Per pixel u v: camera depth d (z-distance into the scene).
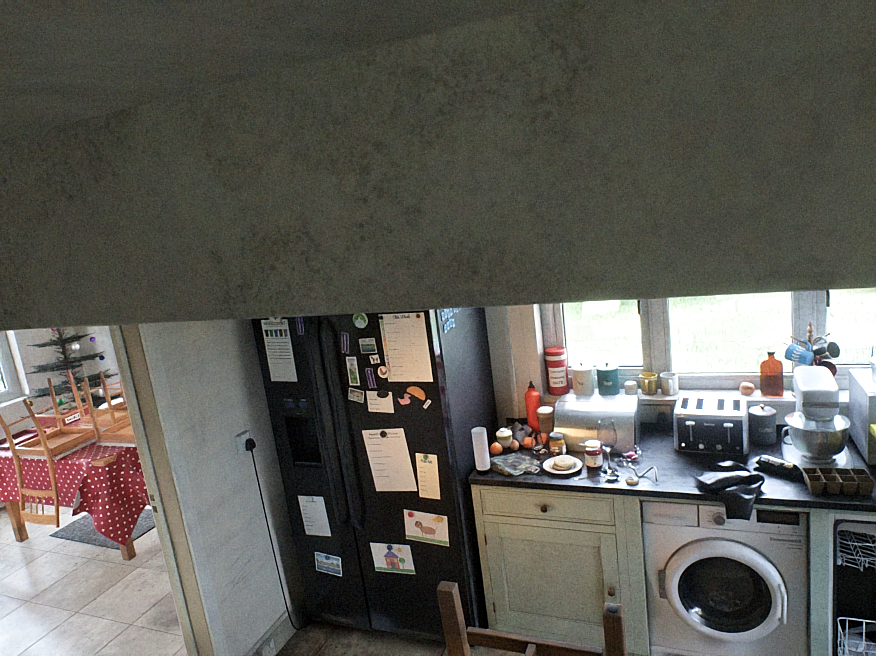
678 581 2.466
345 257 0.471
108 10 0.288
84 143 0.545
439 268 0.443
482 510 2.731
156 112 0.507
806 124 0.339
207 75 0.440
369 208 0.453
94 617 3.531
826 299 2.647
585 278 0.405
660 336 2.977
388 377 2.620
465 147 0.415
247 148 0.481
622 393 3.041
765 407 2.670
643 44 0.361
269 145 0.473
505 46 0.390
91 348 6.278
